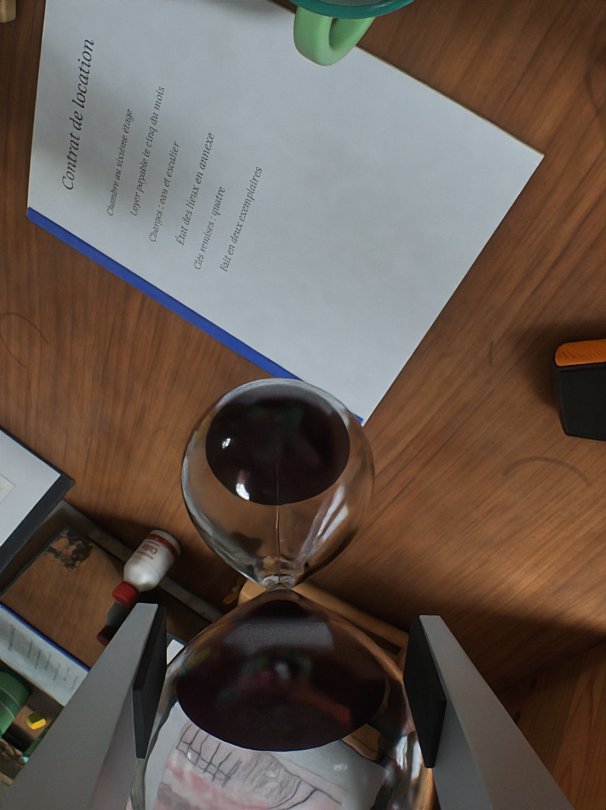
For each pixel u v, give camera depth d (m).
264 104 0.383
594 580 0.502
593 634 0.540
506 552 0.527
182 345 0.548
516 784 0.104
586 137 0.318
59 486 0.767
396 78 0.340
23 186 0.518
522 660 0.606
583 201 0.338
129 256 0.509
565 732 0.569
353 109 0.361
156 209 0.468
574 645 0.560
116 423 0.662
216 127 0.406
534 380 0.420
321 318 0.463
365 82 0.348
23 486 0.757
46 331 0.623
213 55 0.376
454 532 0.540
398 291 0.422
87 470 0.748
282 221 0.428
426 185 0.370
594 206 0.337
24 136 0.484
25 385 0.699
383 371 0.467
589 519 0.468
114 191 0.475
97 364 0.617
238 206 0.436
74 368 0.638
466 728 0.119
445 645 0.148
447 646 0.148
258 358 0.511
